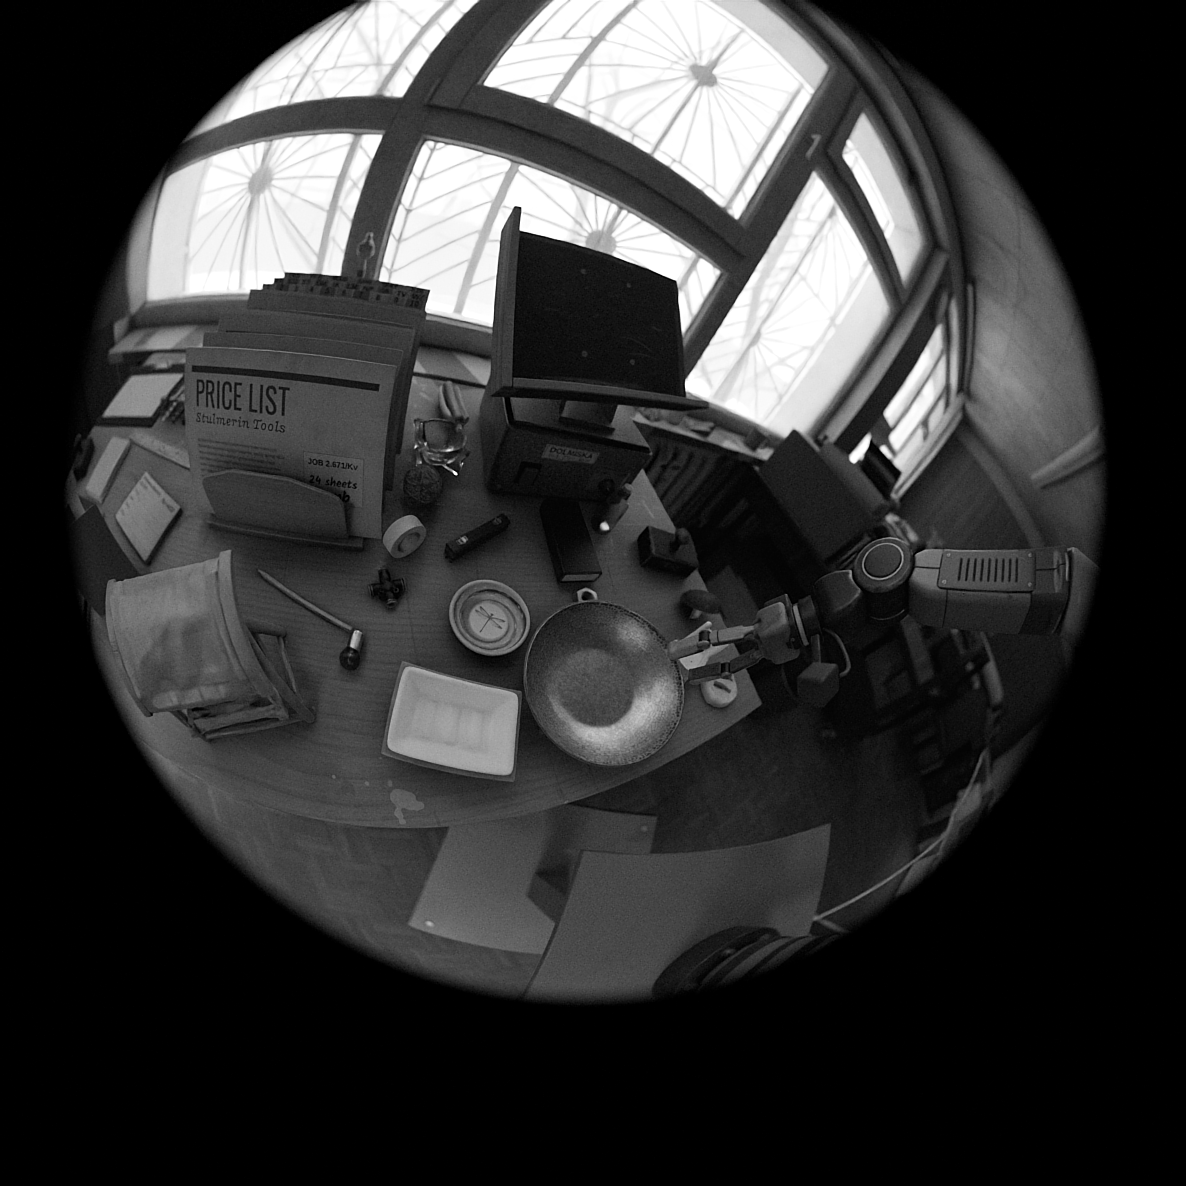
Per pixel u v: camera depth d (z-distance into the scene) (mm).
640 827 627
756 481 1315
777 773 895
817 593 220
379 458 311
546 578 442
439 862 355
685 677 383
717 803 751
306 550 292
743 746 987
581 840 552
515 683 314
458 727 234
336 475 295
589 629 395
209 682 74
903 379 1404
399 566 350
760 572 2006
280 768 112
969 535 2448
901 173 462
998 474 1991
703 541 1970
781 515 1186
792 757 976
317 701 190
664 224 705
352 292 346
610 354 490
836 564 961
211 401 180
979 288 710
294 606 241
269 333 238
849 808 697
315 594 266
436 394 634
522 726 279
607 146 502
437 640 310
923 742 1060
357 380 267
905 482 2886
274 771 104
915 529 3419
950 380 1959
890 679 1558
